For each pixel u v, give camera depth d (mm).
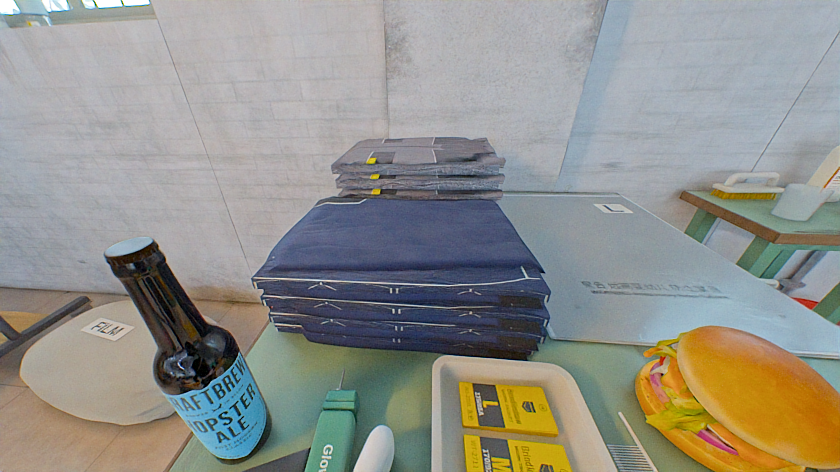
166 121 1081
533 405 288
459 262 345
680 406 253
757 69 802
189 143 1116
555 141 851
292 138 1058
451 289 317
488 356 348
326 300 343
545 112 814
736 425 217
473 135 869
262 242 1330
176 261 1460
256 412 253
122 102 1063
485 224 439
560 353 354
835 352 338
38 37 979
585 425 259
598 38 807
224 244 1363
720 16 755
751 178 948
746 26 759
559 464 243
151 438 965
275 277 338
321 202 548
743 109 853
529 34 728
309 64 926
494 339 333
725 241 1070
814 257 1039
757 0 731
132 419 938
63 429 999
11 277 1687
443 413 283
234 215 1269
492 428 273
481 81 793
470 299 315
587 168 992
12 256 1588
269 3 854
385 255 362
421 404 303
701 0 743
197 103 1032
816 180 841
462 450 262
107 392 895
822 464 199
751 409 216
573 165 992
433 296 320
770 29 757
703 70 817
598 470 235
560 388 302
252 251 1366
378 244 385
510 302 310
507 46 746
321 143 1055
